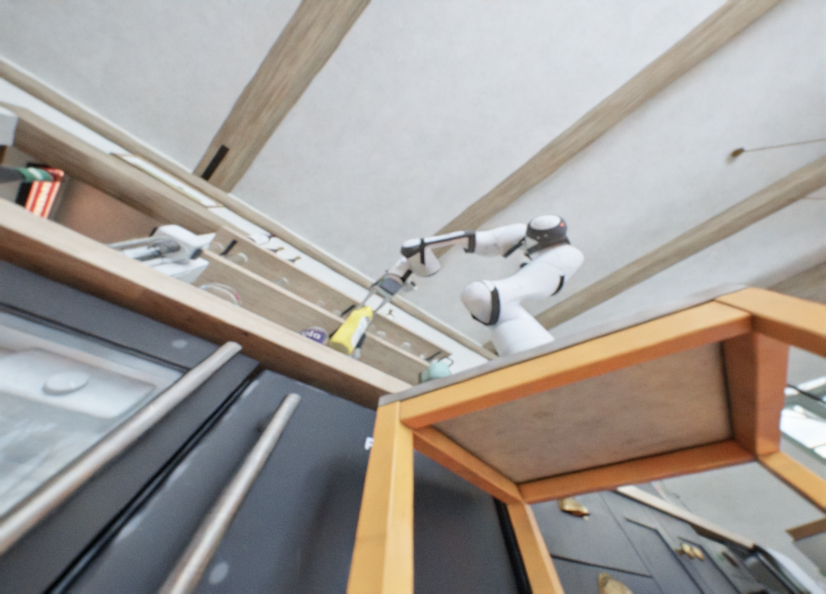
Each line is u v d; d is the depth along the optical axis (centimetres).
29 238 27.0
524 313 59.0
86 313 27.5
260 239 129.9
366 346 122.2
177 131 168.4
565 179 190.7
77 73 151.1
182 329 34.6
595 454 35.7
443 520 34.3
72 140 124.6
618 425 31.4
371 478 20.7
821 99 166.5
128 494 19.6
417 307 253.1
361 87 157.8
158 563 18.0
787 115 171.1
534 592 30.1
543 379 21.8
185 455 24.5
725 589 68.6
